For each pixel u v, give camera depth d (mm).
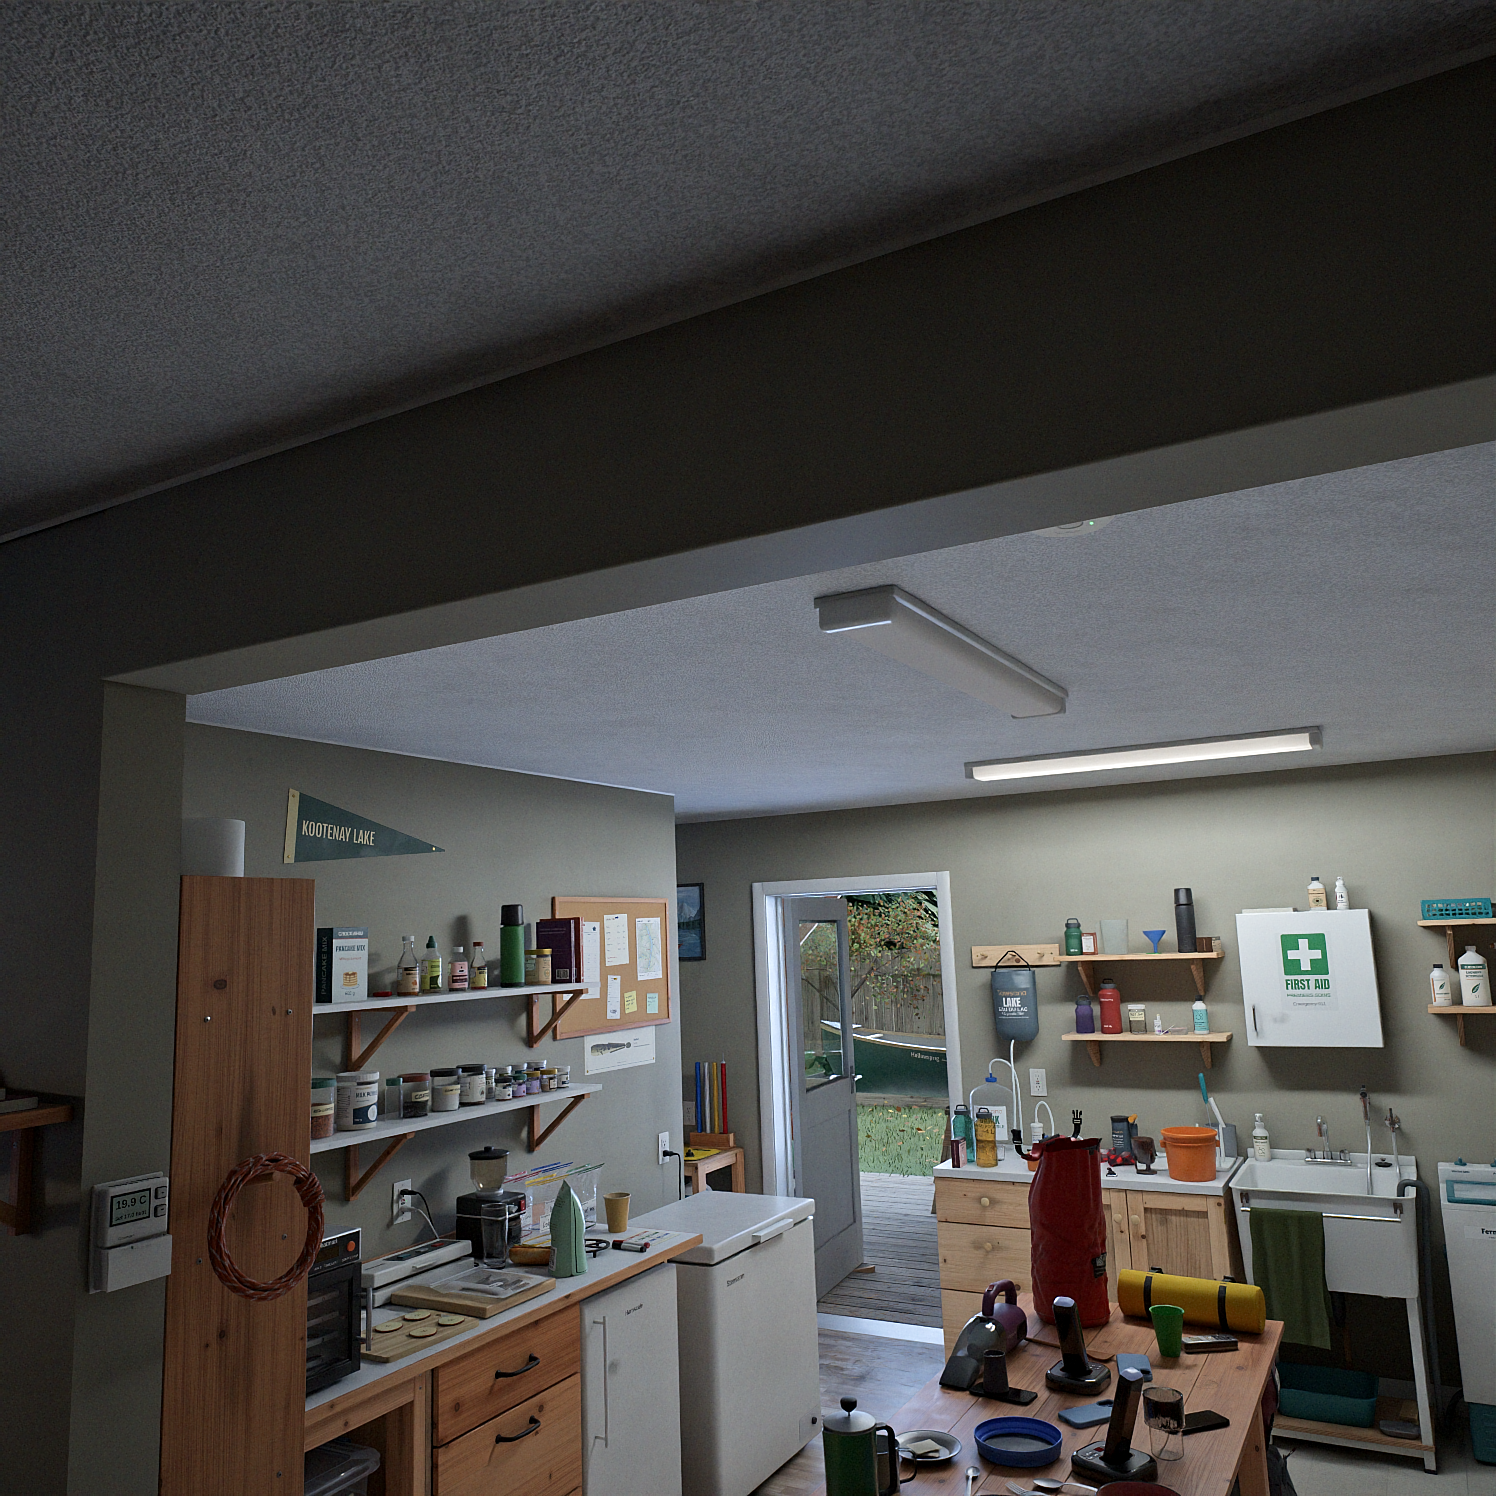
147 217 984
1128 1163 4740
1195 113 904
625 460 1180
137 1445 1502
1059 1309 2812
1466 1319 4048
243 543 1450
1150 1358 2981
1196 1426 2550
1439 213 849
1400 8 806
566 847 4393
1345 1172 4535
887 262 1062
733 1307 3927
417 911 3708
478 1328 2934
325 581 1371
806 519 1072
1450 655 2872
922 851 5667
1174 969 5059
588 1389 3295
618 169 945
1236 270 913
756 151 929
